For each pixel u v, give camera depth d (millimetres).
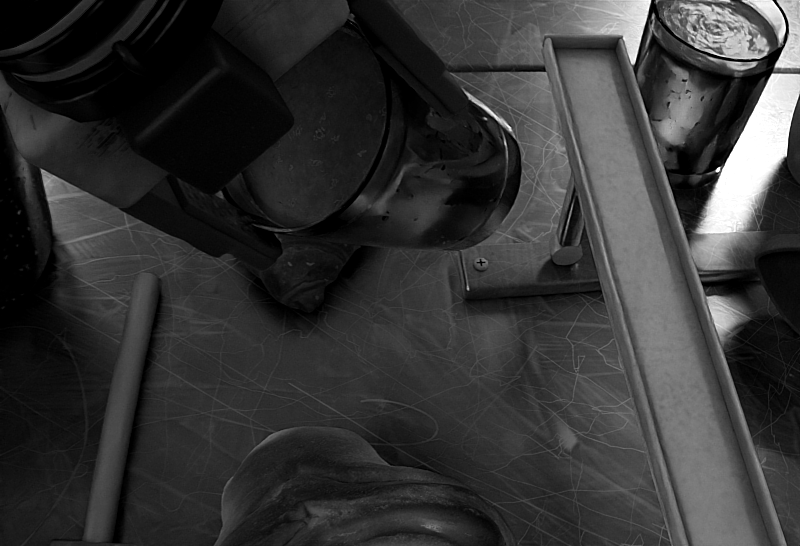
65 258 514
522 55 698
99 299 509
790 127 689
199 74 240
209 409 498
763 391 606
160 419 486
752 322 631
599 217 480
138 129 240
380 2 307
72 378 481
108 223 534
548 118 673
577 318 595
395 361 546
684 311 465
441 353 557
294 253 526
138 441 476
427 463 520
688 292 472
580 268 600
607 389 576
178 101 240
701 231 658
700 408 440
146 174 276
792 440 594
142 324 496
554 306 595
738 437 435
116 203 276
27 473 448
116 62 231
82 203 535
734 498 422
